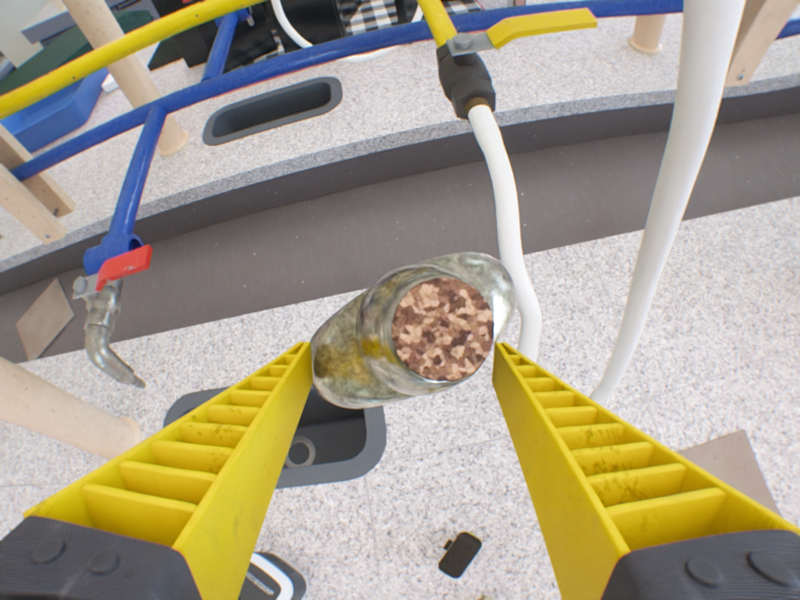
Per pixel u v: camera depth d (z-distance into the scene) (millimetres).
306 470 443
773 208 491
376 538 398
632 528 62
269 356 522
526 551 366
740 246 475
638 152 708
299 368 136
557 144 738
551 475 86
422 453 435
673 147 108
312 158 704
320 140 706
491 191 717
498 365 144
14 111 376
